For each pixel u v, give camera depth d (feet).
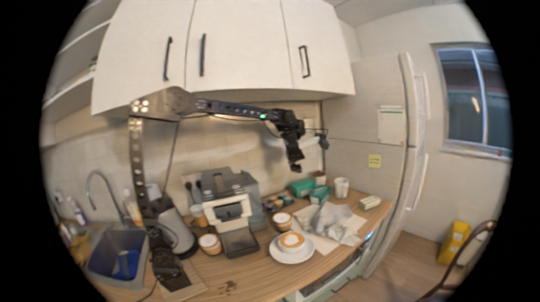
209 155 2.228
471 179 1.210
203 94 1.311
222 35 1.162
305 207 2.257
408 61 1.284
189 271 0.898
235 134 2.410
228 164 2.395
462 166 1.601
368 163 2.308
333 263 1.058
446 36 1.122
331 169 3.168
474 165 1.159
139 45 0.745
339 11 3.152
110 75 0.633
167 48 0.833
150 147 1.725
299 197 2.570
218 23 1.110
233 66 1.275
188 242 1.231
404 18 2.116
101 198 1.111
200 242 1.245
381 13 2.613
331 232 1.453
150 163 1.734
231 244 1.442
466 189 1.335
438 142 2.434
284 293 0.774
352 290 1.901
